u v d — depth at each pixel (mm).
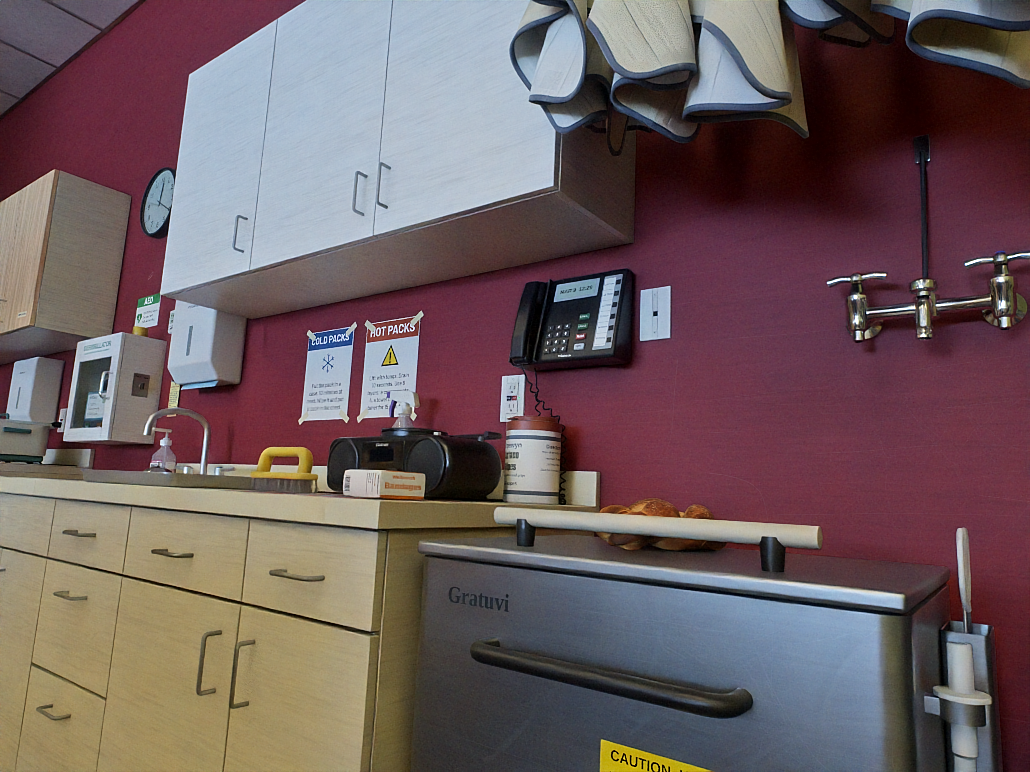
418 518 1040
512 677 852
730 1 867
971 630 811
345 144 1692
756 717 676
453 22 1519
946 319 1149
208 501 1246
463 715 888
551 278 1660
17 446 2809
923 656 679
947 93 1201
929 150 1198
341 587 1020
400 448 1388
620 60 959
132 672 1341
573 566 825
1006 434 1075
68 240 2978
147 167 3160
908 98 1238
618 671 770
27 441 2838
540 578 850
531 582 857
